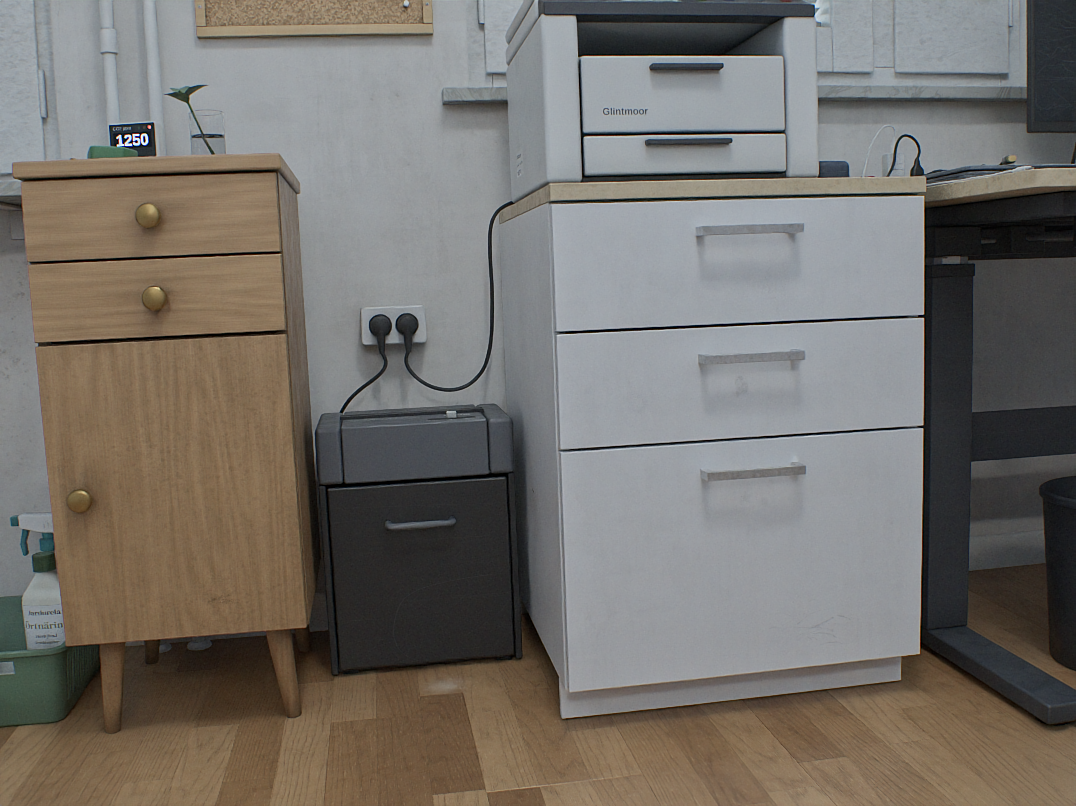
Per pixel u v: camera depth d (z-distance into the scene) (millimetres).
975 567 2042
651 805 1191
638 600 1372
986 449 1635
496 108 1796
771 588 1400
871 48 1907
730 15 1371
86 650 1598
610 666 1377
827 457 1390
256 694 1565
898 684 1503
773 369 1363
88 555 1354
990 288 1984
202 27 1687
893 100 1893
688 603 1384
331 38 1738
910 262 1376
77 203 1300
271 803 1227
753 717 1417
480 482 1615
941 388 1563
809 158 1411
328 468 1575
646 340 1331
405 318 1751
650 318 1329
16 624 1710
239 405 1362
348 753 1356
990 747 1289
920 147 1927
